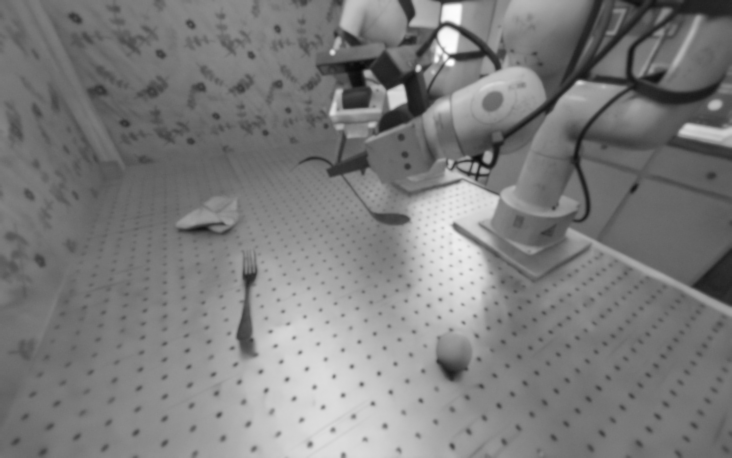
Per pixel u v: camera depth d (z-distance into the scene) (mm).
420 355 360
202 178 766
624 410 316
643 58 3671
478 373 343
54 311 394
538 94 265
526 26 257
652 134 357
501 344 377
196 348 356
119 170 748
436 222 626
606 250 568
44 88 574
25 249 380
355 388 323
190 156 879
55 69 620
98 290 428
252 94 880
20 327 333
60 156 550
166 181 742
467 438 286
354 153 978
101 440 273
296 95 950
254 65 843
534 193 498
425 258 521
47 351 345
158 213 612
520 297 449
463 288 461
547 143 454
